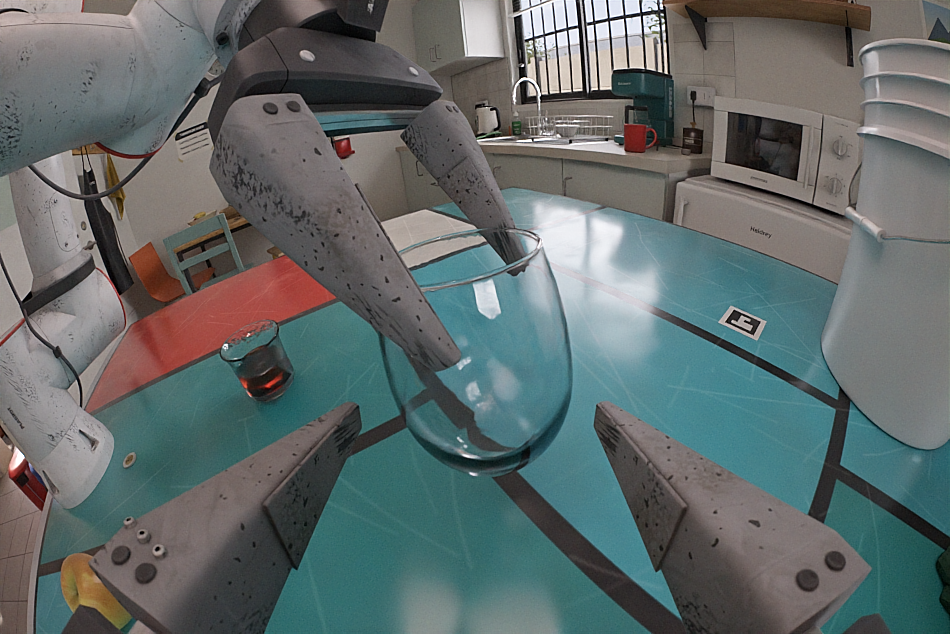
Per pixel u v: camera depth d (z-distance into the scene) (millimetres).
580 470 240
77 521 131
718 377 299
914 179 112
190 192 1811
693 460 67
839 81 553
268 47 69
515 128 2054
